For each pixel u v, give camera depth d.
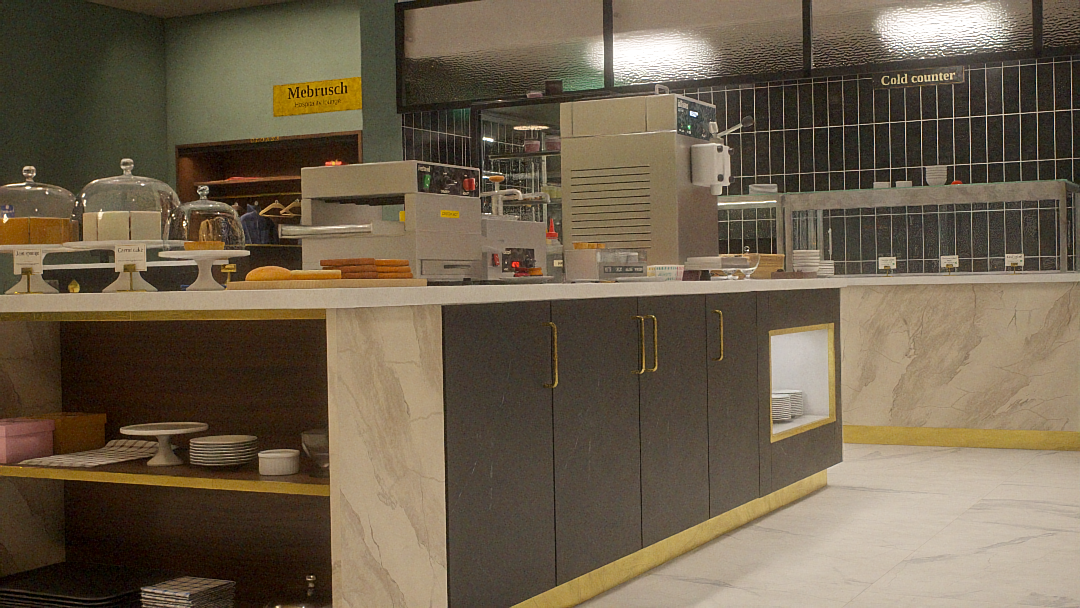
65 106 11.234
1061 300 7.217
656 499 4.337
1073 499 5.665
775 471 5.365
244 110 11.864
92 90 11.493
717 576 4.326
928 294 7.524
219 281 9.355
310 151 11.535
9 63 10.742
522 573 3.564
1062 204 7.285
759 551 4.711
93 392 3.728
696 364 4.648
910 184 7.886
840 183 9.543
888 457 7.099
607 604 3.979
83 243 3.226
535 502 3.631
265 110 11.763
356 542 2.925
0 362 3.602
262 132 11.782
